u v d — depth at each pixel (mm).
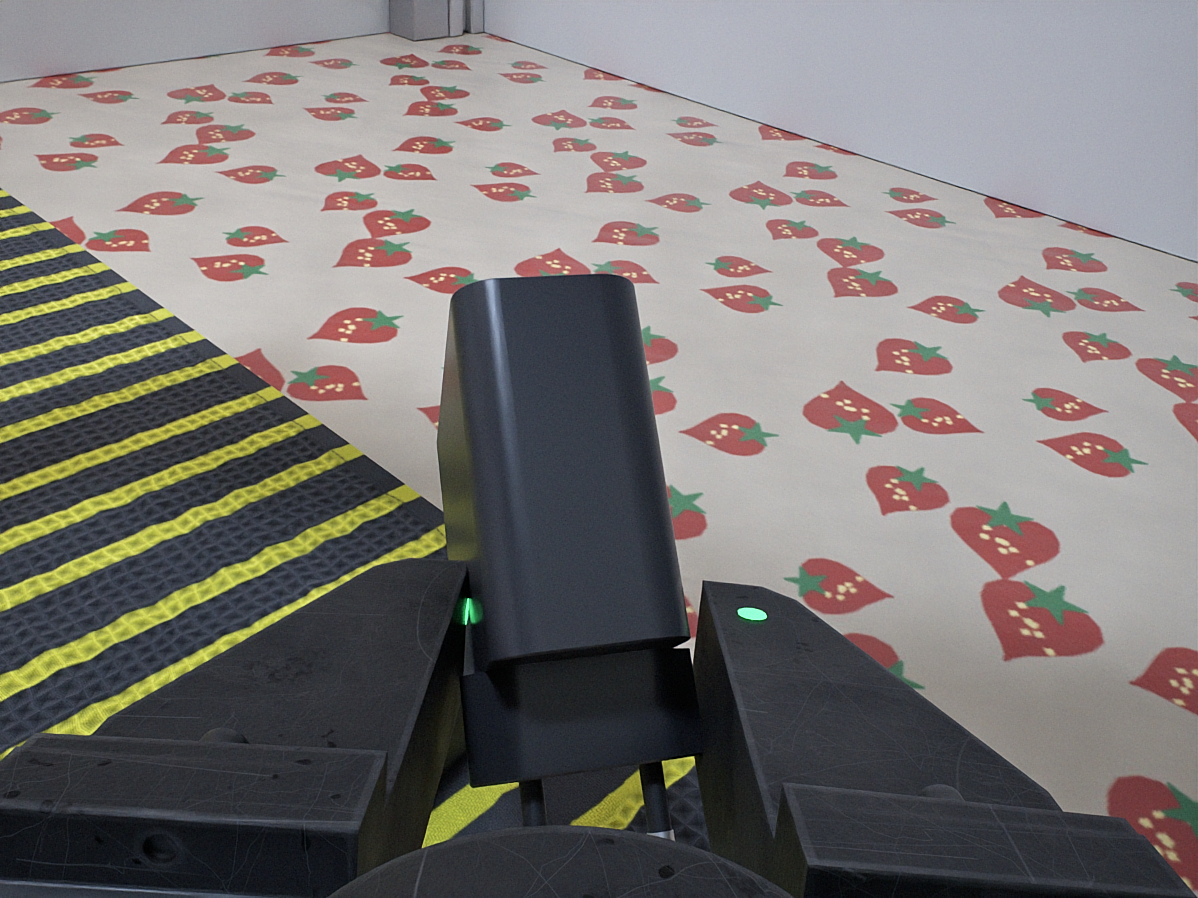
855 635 330
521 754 148
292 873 90
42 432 385
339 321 478
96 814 89
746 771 121
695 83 814
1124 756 297
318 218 575
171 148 648
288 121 709
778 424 431
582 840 75
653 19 819
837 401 450
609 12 848
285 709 121
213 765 97
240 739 104
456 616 157
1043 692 315
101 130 665
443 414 196
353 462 383
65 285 482
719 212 627
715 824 140
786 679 139
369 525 354
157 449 381
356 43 893
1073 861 94
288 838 89
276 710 120
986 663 324
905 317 525
